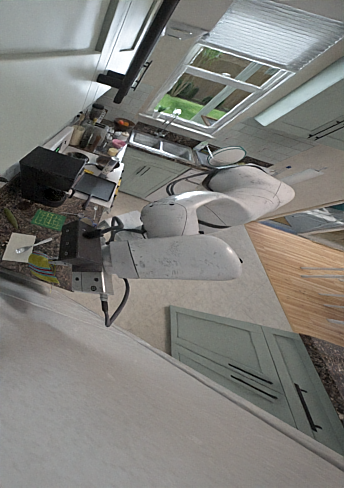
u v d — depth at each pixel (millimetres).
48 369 111
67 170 606
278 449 111
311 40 1026
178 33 464
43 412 74
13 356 112
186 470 70
